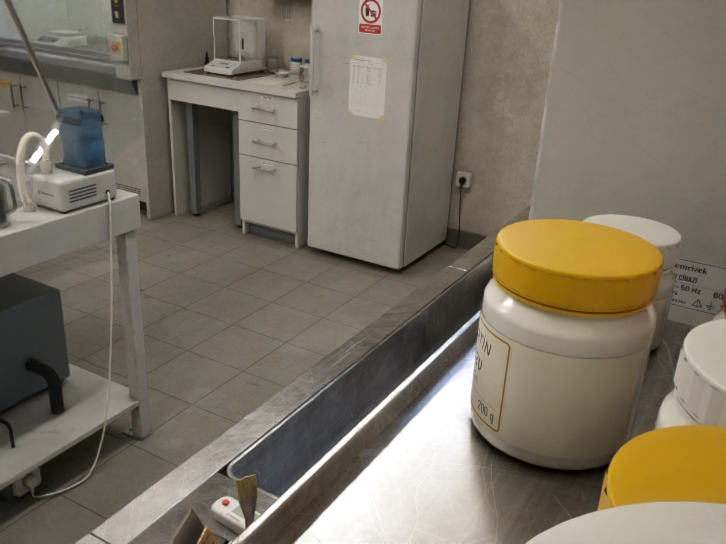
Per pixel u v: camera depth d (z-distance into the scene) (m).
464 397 0.376
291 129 4.105
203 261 4.124
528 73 3.994
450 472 0.321
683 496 0.171
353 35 3.724
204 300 3.669
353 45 3.741
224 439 1.147
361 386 1.416
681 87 0.464
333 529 0.286
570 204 0.523
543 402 0.311
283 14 4.650
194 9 4.593
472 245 4.474
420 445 0.337
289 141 4.137
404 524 0.290
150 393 2.889
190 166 4.679
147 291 3.734
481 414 0.339
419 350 1.630
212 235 4.503
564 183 0.520
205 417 2.757
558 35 0.491
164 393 2.893
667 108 0.472
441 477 0.317
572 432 0.314
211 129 4.889
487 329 0.326
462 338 0.416
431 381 0.389
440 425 0.353
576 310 0.296
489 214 4.367
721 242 0.481
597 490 0.315
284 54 4.739
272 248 4.352
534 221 0.347
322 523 0.289
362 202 4.010
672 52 0.460
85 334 3.298
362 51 3.726
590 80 0.490
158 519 0.983
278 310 3.604
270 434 1.168
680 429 0.196
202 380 2.991
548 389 0.308
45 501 2.313
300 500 0.291
